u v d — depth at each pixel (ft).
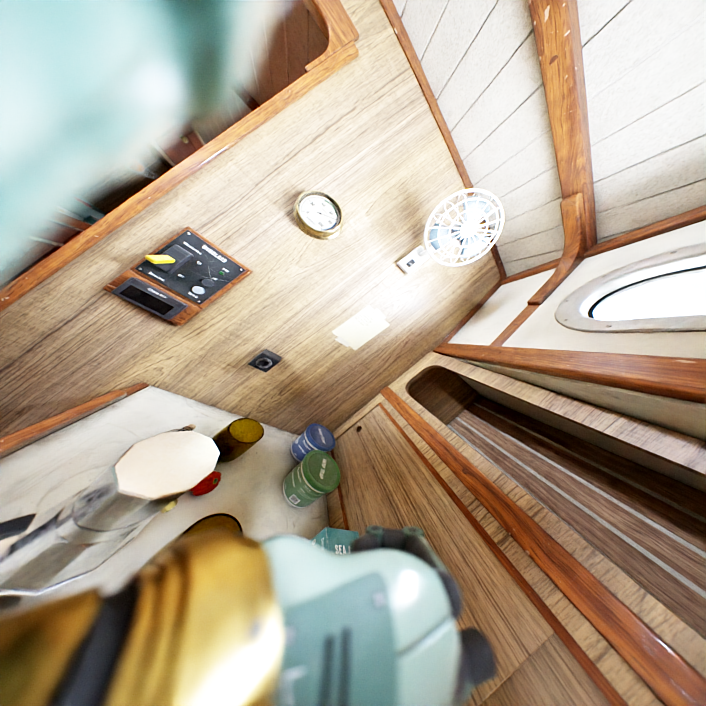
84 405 0.886
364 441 1.625
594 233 1.270
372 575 0.217
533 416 1.844
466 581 0.727
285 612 0.172
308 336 1.570
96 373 1.207
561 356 0.907
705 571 0.858
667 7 0.682
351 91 1.147
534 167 1.240
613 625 0.503
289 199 1.226
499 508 0.799
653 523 1.044
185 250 1.083
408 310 1.796
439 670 0.186
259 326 1.423
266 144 1.105
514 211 1.517
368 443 1.580
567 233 1.294
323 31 1.063
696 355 0.621
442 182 1.500
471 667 0.244
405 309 1.782
